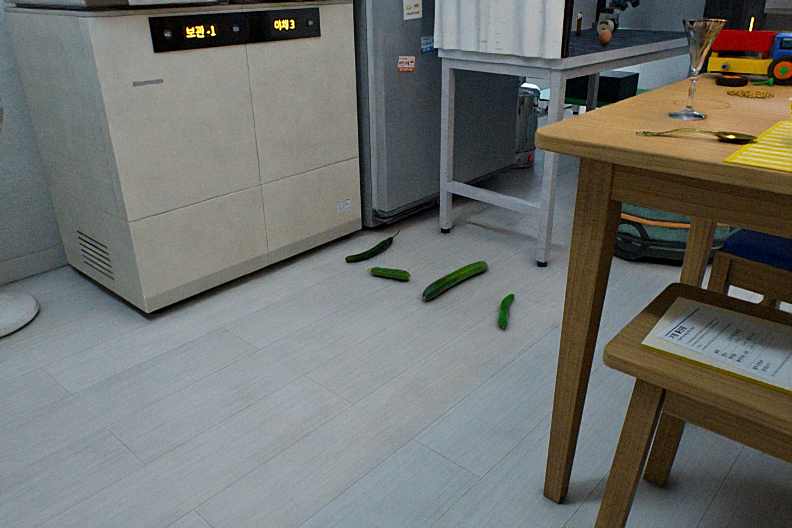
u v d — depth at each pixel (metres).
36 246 2.235
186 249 1.946
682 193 0.893
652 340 0.960
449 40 2.200
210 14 1.792
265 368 1.694
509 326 1.879
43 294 2.109
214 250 2.024
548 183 2.123
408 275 2.141
